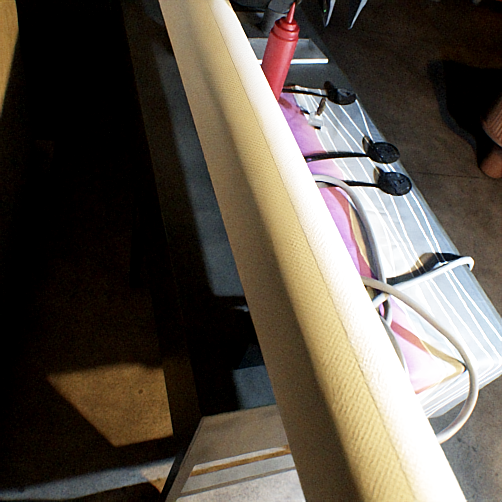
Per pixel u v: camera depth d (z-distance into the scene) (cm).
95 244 139.3
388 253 79.4
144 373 118.2
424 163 210.0
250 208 57.8
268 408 58.6
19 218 133.0
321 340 46.2
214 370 58.5
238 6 126.1
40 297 124.4
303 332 47.3
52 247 135.0
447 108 248.8
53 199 146.2
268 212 56.2
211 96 71.1
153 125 85.8
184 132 86.7
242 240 57.3
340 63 251.6
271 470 94.3
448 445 126.0
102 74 193.5
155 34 106.4
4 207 114.4
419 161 210.0
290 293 49.9
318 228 54.9
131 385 115.5
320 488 41.1
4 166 113.2
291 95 103.8
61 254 134.3
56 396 109.6
